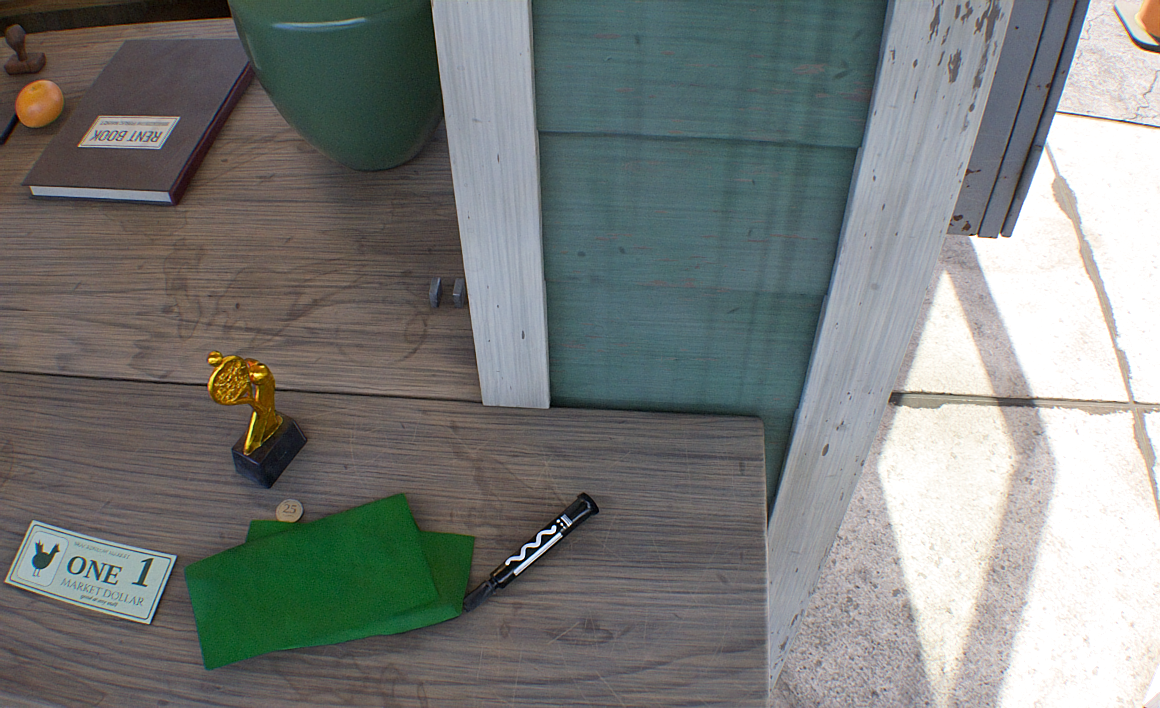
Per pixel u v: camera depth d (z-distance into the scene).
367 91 0.965
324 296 1.012
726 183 0.719
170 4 2.712
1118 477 1.910
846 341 0.815
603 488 0.865
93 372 0.956
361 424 0.912
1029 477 1.922
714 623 0.784
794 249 0.757
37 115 1.189
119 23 2.851
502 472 0.878
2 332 0.993
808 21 0.608
